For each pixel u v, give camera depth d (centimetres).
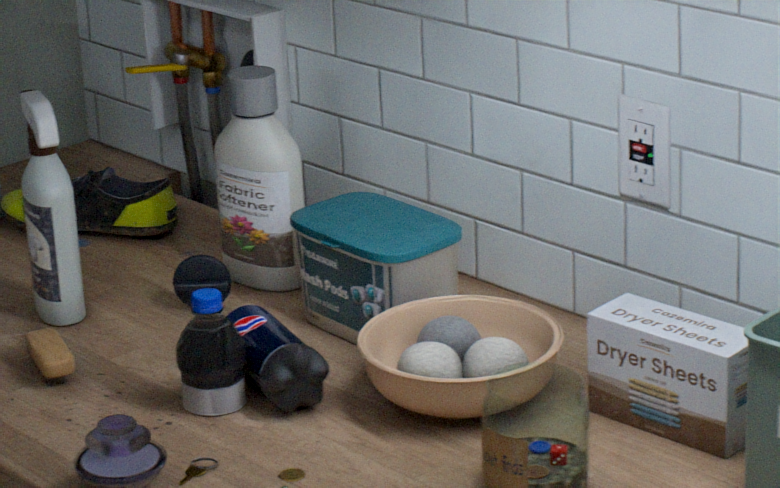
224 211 239.5
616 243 216.2
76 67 298.0
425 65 235.0
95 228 258.0
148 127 284.7
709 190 203.8
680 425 191.5
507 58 223.7
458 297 214.4
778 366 174.1
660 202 208.9
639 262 214.0
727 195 201.9
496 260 232.4
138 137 287.3
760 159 197.4
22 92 234.6
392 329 211.9
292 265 236.2
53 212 228.8
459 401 196.0
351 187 251.0
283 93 256.0
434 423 201.5
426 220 222.1
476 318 213.6
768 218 198.1
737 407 187.8
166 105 274.9
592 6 211.6
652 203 210.0
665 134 206.5
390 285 214.8
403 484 189.9
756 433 177.7
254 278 238.2
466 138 232.0
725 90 199.3
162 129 282.0
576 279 222.3
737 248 202.3
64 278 231.0
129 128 288.7
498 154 228.3
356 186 250.2
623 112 210.5
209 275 232.6
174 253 252.0
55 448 203.2
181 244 254.7
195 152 271.5
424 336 208.0
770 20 192.7
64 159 290.1
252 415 206.9
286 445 199.8
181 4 270.6
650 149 208.5
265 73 234.1
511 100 224.7
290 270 236.3
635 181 211.2
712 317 207.0
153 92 273.2
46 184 228.8
